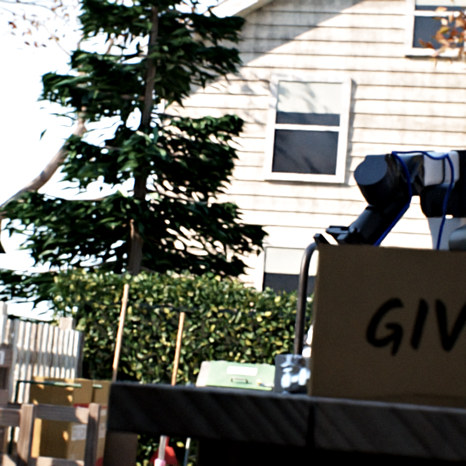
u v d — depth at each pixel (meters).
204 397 0.822
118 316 9.316
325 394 0.894
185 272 9.194
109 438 8.248
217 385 8.227
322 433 0.809
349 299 0.899
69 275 9.345
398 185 1.831
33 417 5.928
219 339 9.155
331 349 0.896
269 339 9.090
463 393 0.872
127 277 9.243
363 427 0.805
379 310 0.893
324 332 0.899
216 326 9.174
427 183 1.971
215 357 9.141
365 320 0.894
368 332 0.892
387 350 0.888
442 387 0.876
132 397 0.830
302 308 3.481
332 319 0.900
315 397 0.883
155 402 0.827
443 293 0.885
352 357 0.893
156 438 9.140
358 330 0.894
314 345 0.899
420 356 0.882
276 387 1.228
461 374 0.874
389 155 1.924
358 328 0.894
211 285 9.271
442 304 0.883
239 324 9.056
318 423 0.810
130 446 8.295
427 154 1.928
